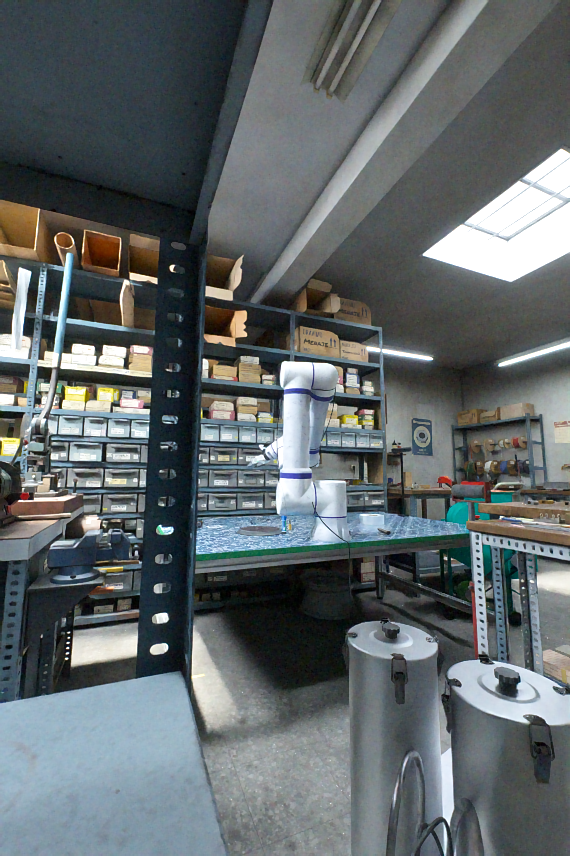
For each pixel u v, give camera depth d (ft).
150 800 0.587
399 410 19.005
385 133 5.862
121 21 0.662
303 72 5.570
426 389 19.885
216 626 7.997
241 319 9.528
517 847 1.371
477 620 3.978
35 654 4.440
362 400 11.983
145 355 9.008
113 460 8.273
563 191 9.729
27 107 0.821
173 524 1.071
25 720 0.774
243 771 4.066
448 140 6.682
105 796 0.593
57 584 3.148
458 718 1.597
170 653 1.027
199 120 0.850
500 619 4.904
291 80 5.685
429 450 19.447
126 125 0.863
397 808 1.409
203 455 9.058
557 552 3.278
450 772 2.620
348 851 3.197
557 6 4.742
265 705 5.249
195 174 1.004
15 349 7.870
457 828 1.545
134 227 1.072
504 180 7.572
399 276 11.262
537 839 1.352
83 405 8.253
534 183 9.072
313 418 6.388
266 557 5.005
